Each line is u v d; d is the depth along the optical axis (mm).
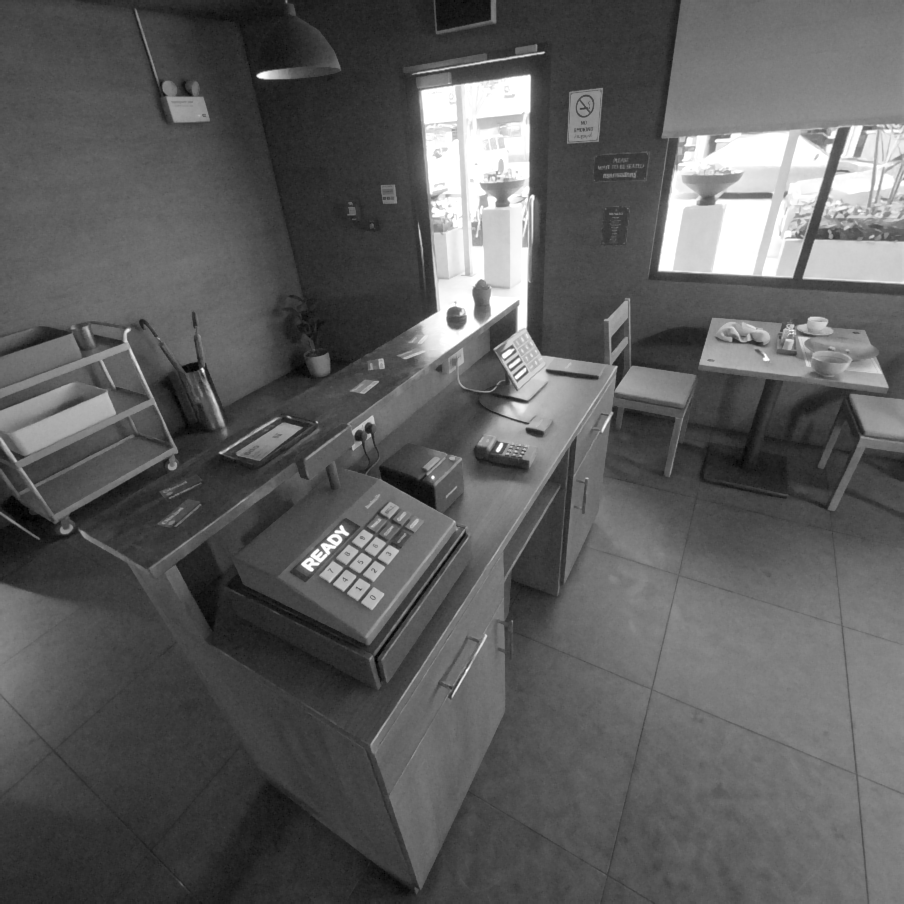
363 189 3517
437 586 994
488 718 1462
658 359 3084
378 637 874
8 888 1374
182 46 3058
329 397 1414
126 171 2950
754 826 1368
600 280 3013
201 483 1091
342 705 881
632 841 1363
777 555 2194
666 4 2223
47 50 2505
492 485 1394
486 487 1389
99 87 2735
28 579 2435
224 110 3385
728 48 2185
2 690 1916
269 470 1116
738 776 1476
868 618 1890
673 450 2629
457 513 1303
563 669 1816
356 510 1056
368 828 1165
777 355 2238
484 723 1435
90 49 2660
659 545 2303
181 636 1107
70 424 2599
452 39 2736
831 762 1486
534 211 3015
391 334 4093
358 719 857
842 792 1418
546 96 2652
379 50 2963
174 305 3394
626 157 2609
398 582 941
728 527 2366
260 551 964
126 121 2889
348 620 864
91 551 2578
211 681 1196
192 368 3517
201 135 3289
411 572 963
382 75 3032
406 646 925
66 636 2118
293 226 4023
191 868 1387
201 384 3414
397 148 3230
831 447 2607
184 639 1107
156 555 904
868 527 2292
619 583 2133
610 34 2379
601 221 2838
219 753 1653
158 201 3148
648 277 2889
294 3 3008
